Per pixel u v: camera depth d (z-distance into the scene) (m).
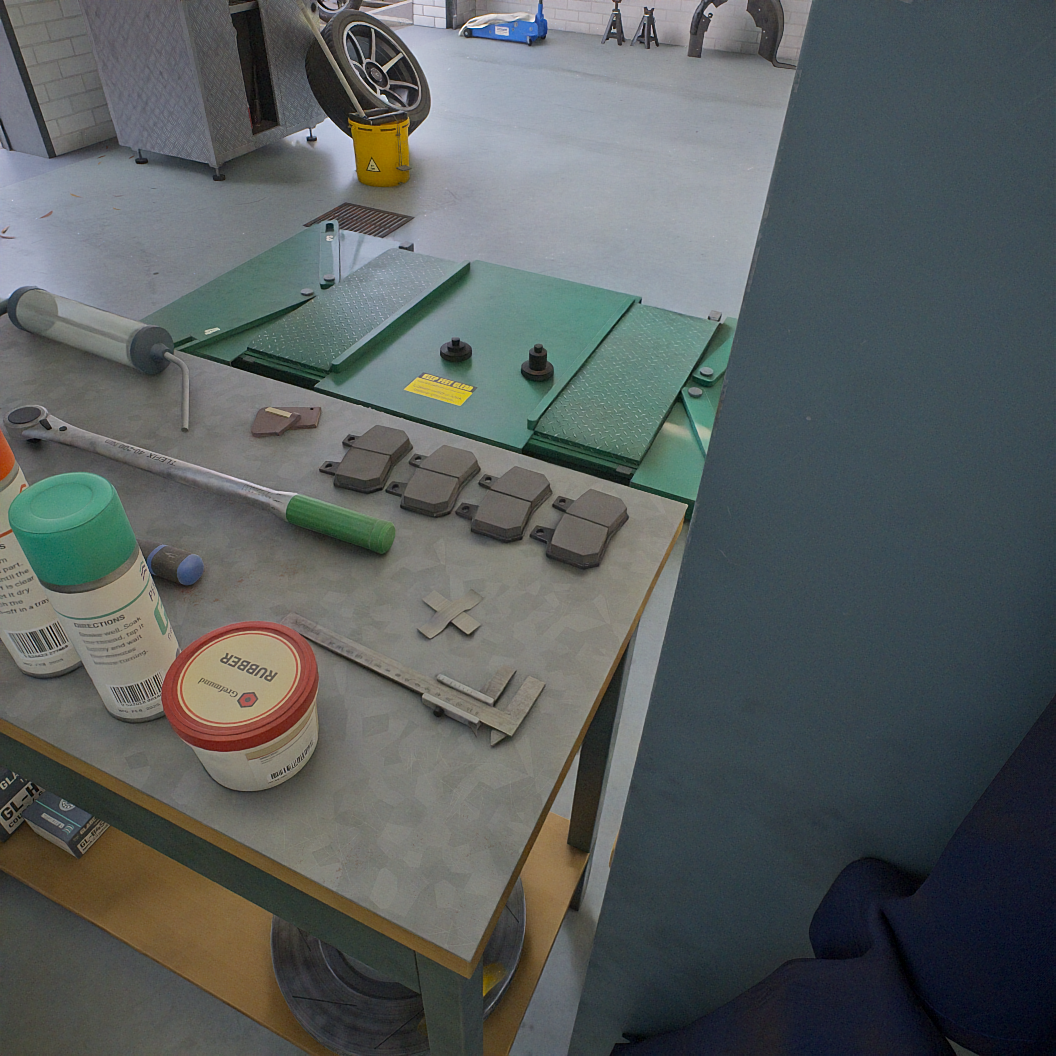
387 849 0.548
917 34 0.203
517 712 0.627
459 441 0.913
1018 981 0.317
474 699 0.635
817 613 0.331
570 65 6.386
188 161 4.322
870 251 0.239
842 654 0.339
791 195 0.239
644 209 4.005
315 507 0.768
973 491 0.271
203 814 0.563
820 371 0.268
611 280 3.360
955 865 0.306
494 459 0.889
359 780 0.587
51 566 0.503
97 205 3.800
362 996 1.059
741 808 0.436
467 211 3.903
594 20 7.313
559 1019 1.269
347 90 3.816
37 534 0.487
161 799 0.570
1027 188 0.213
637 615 0.740
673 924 0.552
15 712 0.620
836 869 0.433
